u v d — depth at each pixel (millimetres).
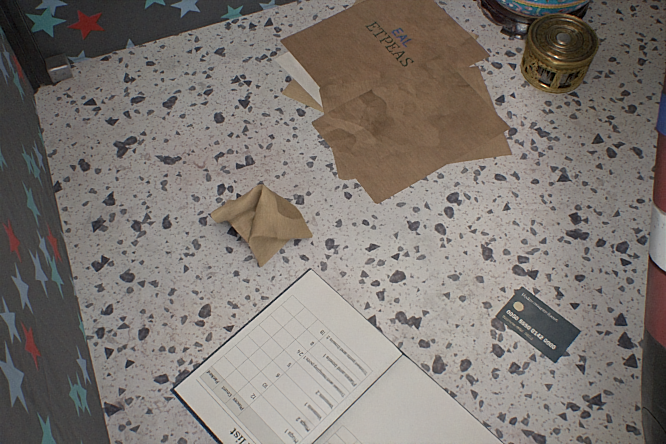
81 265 883
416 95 1012
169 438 772
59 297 759
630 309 845
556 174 946
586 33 993
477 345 824
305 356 809
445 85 1022
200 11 1067
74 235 905
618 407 784
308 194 934
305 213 919
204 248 894
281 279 871
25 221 716
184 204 928
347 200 928
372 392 789
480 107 1003
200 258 887
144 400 794
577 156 961
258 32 1087
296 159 963
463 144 970
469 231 903
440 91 1016
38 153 912
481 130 982
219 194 935
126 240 901
